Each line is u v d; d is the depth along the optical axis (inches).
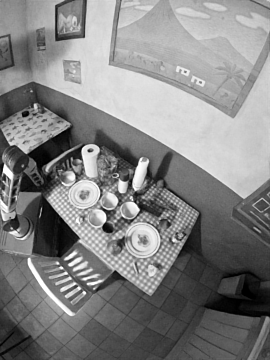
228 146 24.68
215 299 45.23
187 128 28.45
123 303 42.77
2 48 30.75
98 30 22.98
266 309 25.43
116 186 41.54
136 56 23.80
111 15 18.82
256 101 16.28
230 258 45.06
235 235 36.76
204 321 33.28
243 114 19.17
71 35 26.63
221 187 31.36
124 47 23.52
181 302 44.71
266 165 20.81
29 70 51.50
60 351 23.48
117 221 35.22
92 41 26.02
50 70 43.16
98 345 29.26
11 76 45.06
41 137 49.41
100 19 20.47
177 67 21.11
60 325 31.57
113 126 42.59
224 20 10.68
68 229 57.83
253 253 35.14
